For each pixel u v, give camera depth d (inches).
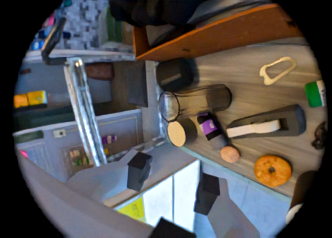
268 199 36.77
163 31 12.60
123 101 101.08
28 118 161.54
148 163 3.32
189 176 47.98
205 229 60.24
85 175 2.34
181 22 9.28
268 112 11.22
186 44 11.74
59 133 56.09
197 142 19.95
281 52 10.54
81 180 2.22
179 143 19.53
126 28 54.12
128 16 12.74
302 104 10.13
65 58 24.99
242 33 9.45
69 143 60.91
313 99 8.25
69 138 60.56
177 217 49.00
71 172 63.53
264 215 38.10
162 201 40.86
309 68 9.14
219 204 2.50
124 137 79.98
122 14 11.97
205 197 2.69
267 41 11.14
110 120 72.43
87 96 29.63
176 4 7.87
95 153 29.36
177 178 43.43
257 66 12.32
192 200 53.62
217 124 16.91
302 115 9.51
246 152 14.76
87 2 52.21
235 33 9.47
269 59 11.41
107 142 72.03
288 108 9.73
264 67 11.70
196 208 2.84
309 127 9.95
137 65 76.44
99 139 33.23
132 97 88.37
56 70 86.78
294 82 10.30
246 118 12.81
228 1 7.68
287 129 9.96
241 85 13.86
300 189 8.71
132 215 33.59
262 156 13.06
